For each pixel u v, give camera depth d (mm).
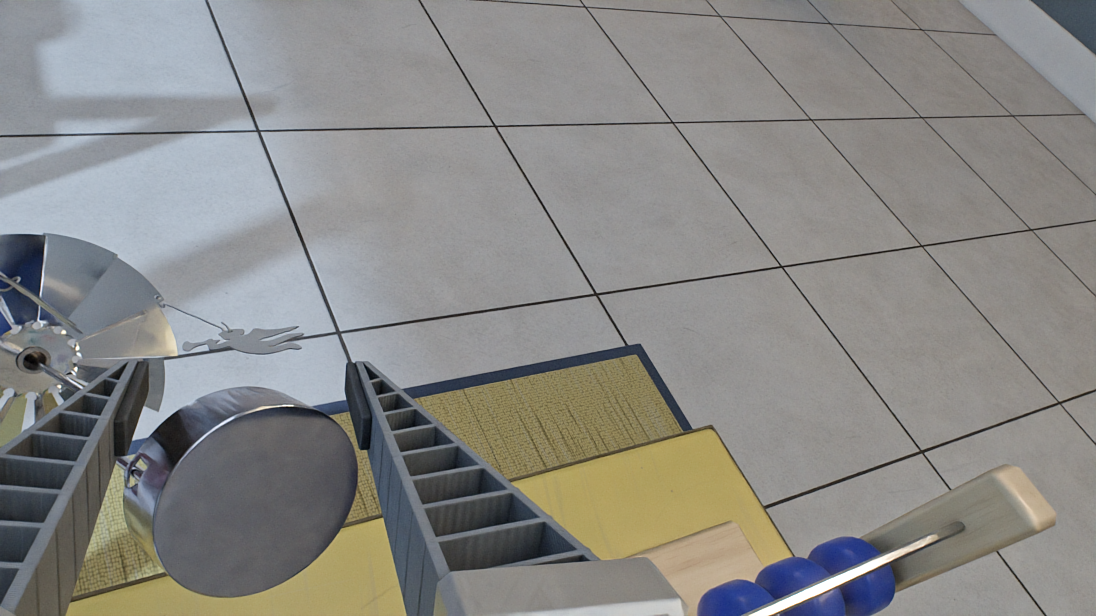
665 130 1702
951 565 353
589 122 1627
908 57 2391
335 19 1557
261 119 1319
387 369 1098
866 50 2320
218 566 160
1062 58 2618
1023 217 1999
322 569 410
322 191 1264
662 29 1982
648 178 1575
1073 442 1503
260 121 1315
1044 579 1262
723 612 331
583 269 1352
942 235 1814
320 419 169
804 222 1661
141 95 1263
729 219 1580
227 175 1219
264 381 1025
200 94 1308
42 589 96
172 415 161
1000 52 2681
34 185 1093
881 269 1648
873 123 2046
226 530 159
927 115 2183
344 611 401
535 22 1801
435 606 96
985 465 1382
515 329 1219
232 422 155
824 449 1278
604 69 1774
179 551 153
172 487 149
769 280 1502
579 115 1631
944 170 2015
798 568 351
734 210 1604
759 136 1817
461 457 140
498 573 96
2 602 86
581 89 1693
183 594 382
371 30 1574
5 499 110
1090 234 2064
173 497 150
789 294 1495
